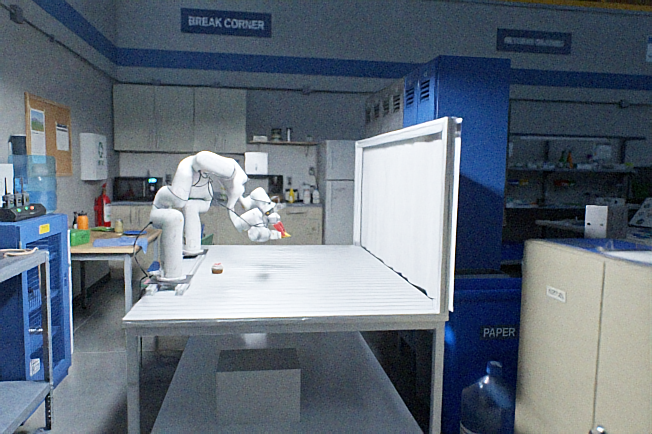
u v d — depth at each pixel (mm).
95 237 4152
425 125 2154
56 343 3198
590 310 1587
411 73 3370
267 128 6551
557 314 1757
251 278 2541
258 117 6521
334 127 6678
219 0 6314
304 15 6484
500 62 2983
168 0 6226
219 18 6331
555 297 1767
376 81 6702
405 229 2641
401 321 1965
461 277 2794
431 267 2224
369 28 6622
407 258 2632
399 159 2736
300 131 6617
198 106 6124
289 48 6496
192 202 3031
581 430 1627
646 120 7339
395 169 2851
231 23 6358
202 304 2041
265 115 6531
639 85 7269
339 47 6588
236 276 2581
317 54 6555
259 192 2803
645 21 7189
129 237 4155
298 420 2228
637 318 1394
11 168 2943
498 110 3009
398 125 3662
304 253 3328
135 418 1870
